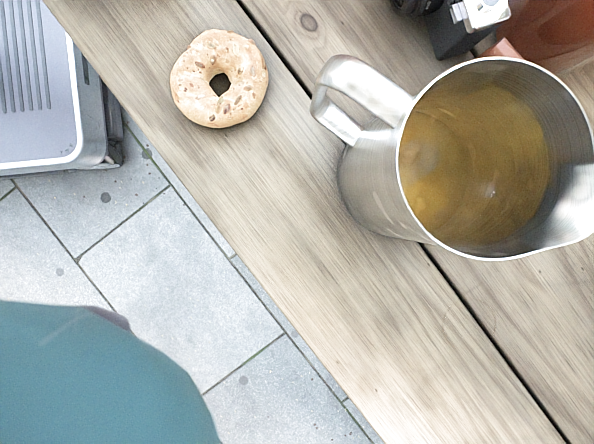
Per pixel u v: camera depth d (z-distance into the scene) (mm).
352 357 361
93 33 345
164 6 345
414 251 356
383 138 221
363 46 347
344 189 326
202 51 318
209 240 1178
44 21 869
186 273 1182
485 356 361
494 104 236
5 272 1179
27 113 878
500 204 257
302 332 359
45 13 868
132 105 349
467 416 364
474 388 363
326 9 346
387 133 216
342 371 361
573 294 359
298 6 345
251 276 1184
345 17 346
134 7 344
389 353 361
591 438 366
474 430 365
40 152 883
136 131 1161
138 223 1174
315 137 351
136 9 345
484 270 358
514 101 217
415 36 347
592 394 364
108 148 1056
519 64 184
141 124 349
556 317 360
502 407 364
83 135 886
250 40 322
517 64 184
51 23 869
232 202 353
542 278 358
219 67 331
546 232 199
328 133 351
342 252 356
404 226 223
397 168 183
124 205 1172
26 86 874
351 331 360
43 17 869
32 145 882
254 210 354
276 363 1198
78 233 1175
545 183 215
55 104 878
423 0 297
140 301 1186
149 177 1168
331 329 359
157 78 348
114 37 346
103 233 1175
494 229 238
